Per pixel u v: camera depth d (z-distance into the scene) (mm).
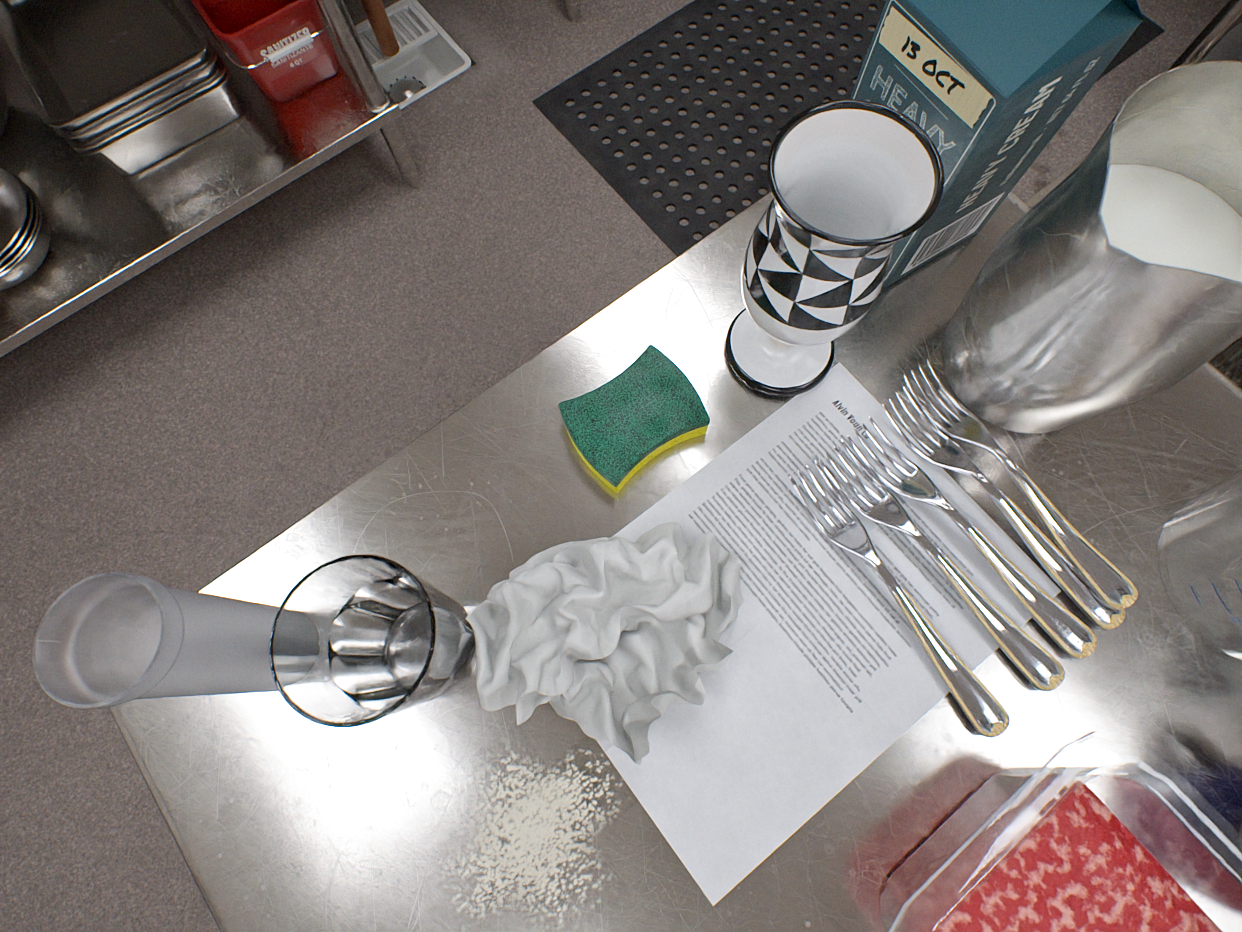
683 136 1683
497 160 1677
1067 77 362
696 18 1785
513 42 1789
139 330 1562
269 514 1422
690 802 412
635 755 379
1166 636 434
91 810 1261
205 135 1403
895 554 454
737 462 476
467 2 1836
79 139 1268
